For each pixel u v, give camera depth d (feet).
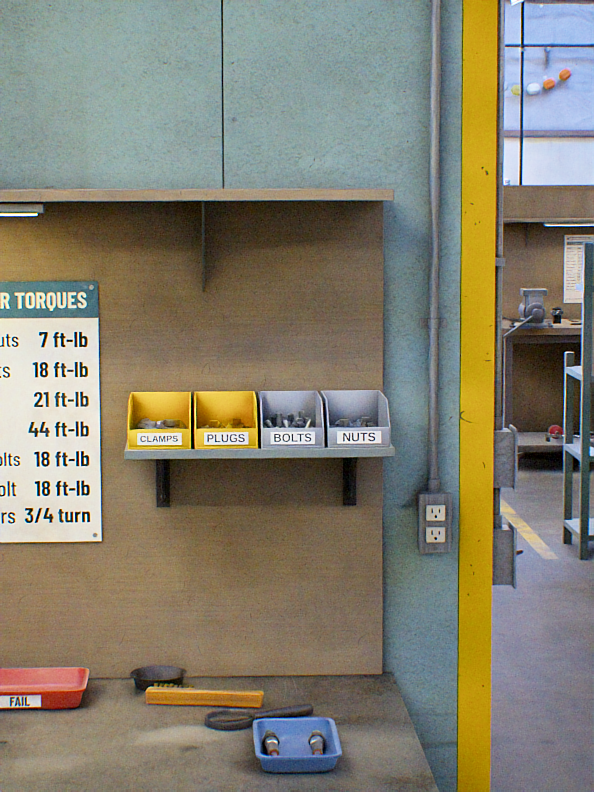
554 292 40.447
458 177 11.187
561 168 66.405
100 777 9.486
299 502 11.289
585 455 29.905
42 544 11.245
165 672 11.296
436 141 11.081
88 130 11.056
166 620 11.331
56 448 11.174
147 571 11.292
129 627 11.325
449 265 11.242
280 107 11.093
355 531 11.324
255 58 11.055
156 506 11.251
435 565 11.440
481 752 11.583
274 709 10.501
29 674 11.126
